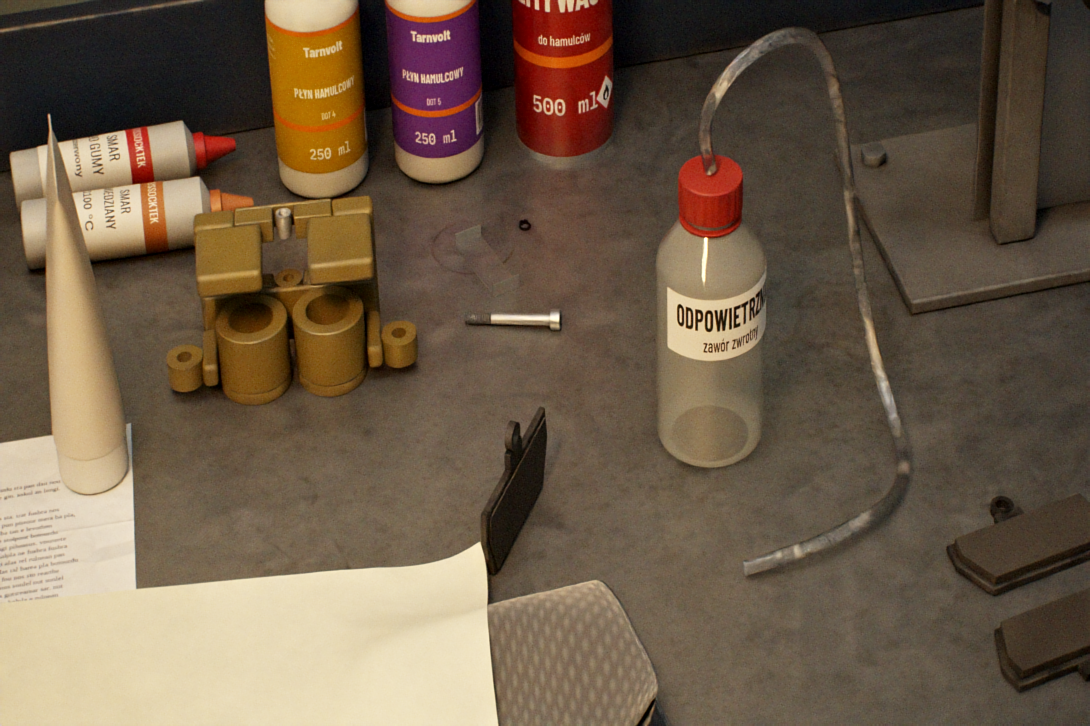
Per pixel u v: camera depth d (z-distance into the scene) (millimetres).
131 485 1339
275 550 1297
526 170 1554
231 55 1573
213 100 1584
